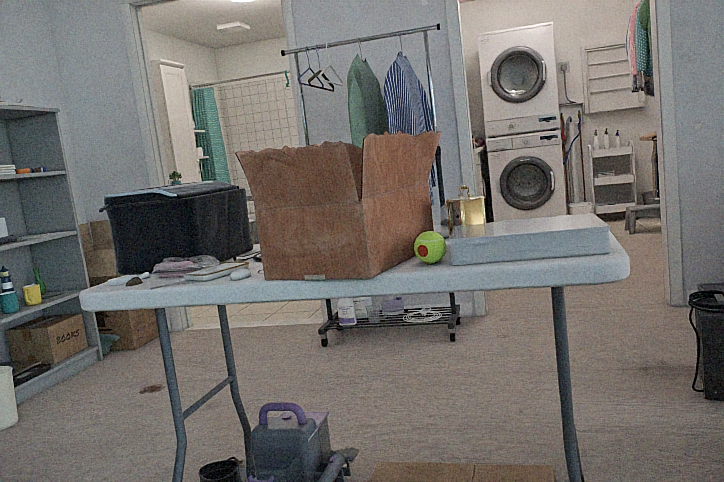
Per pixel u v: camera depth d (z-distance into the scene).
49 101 3.804
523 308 3.563
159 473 2.099
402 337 3.290
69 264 3.476
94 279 3.671
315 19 3.467
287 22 3.494
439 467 1.826
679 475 1.720
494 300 3.816
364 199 1.188
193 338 3.778
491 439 2.056
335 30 3.451
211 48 7.376
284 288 1.289
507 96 5.816
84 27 3.813
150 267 1.602
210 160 6.783
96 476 2.132
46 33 3.826
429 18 3.321
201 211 1.583
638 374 2.439
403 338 3.271
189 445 2.288
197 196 1.594
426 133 1.402
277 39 7.237
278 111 7.379
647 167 6.430
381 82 3.438
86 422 2.634
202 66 7.126
